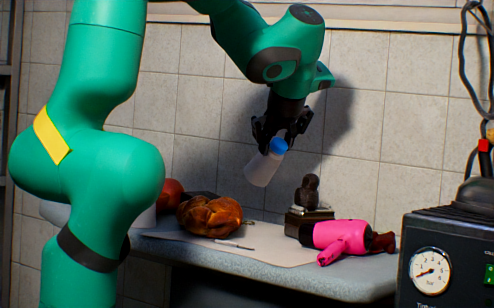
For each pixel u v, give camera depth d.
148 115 2.457
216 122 2.311
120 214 1.257
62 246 1.274
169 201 2.148
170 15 2.376
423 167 1.960
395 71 1.995
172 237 1.867
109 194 1.238
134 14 1.294
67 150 1.266
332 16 2.115
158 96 2.433
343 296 1.583
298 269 1.658
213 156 2.320
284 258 1.743
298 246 1.876
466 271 1.461
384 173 2.018
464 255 1.463
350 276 1.627
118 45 1.280
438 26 1.909
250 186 2.249
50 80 2.703
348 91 2.071
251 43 1.704
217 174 2.314
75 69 1.278
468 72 1.889
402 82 1.985
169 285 2.424
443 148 1.930
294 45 1.721
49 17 2.701
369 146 2.040
